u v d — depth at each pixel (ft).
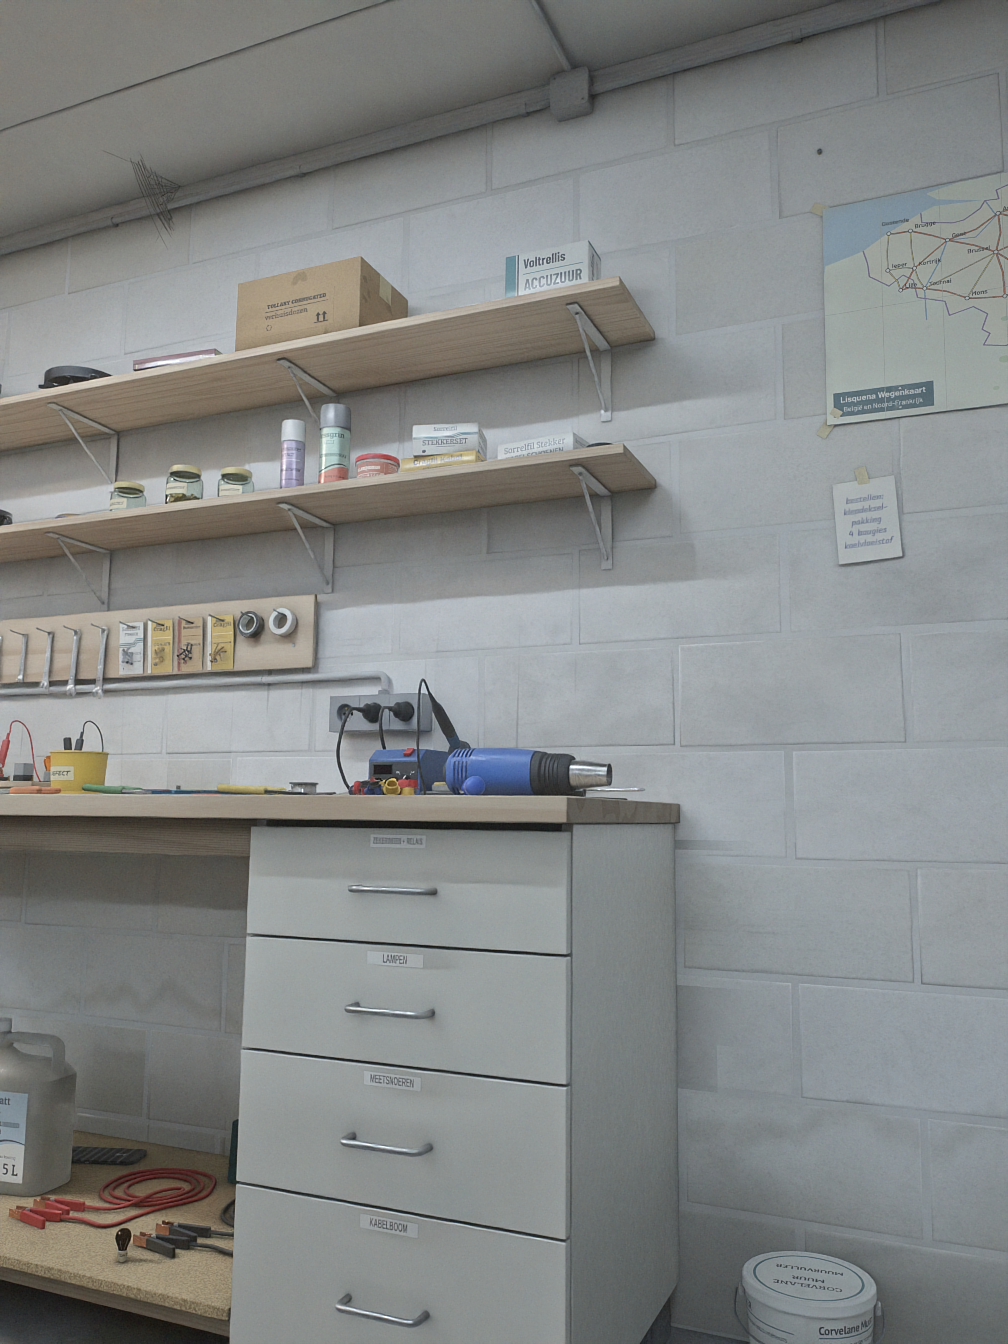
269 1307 4.983
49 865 8.363
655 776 6.518
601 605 6.796
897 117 6.436
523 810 4.669
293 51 7.174
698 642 6.520
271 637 7.668
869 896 5.943
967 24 6.340
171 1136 7.585
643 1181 5.499
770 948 6.117
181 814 5.409
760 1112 6.028
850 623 6.173
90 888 8.170
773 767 6.243
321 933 5.127
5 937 8.453
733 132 6.856
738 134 6.840
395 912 4.983
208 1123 7.476
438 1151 4.747
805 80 6.700
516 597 7.046
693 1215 6.100
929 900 5.815
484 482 6.667
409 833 5.007
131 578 8.404
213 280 8.460
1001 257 6.082
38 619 8.609
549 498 6.984
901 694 6.010
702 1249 6.057
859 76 6.565
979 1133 5.582
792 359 6.507
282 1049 5.131
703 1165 6.114
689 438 6.711
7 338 9.335
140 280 8.784
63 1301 6.289
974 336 6.089
